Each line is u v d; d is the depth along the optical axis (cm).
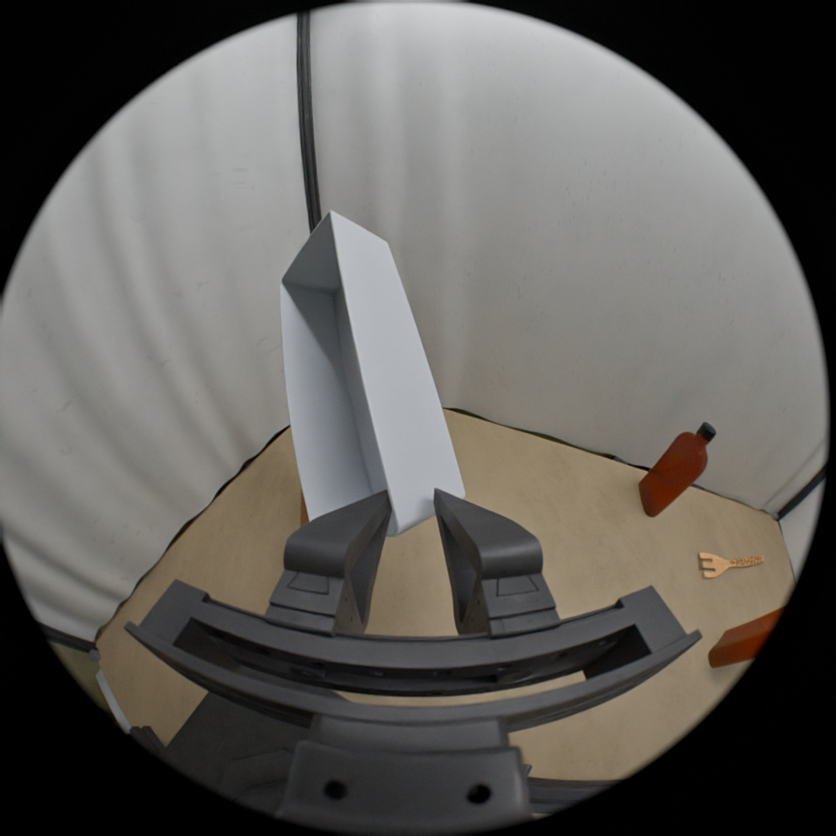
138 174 12.4
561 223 27.8
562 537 35.7
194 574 30.4
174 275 25.4
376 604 30.2
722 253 14.9
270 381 50.6
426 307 48.3
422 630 27.2
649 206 18.7
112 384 21.2
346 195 38.9
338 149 32.1
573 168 21.2
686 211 15.3
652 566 27.8
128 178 11.6
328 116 26.9
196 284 29.3
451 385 58.2
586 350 38.8
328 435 22.0
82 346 15.7
